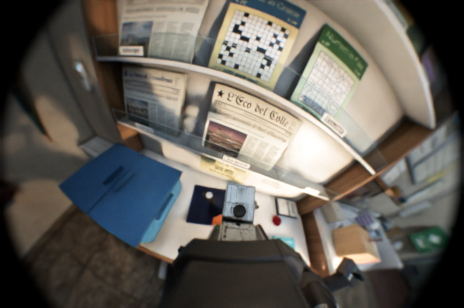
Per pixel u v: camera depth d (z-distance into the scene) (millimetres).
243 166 353
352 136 259
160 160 541
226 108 284
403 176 276
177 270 57
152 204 252
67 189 143
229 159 342
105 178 215
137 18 114
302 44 148
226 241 79
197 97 302
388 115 159
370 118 195
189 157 524
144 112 309
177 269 57
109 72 195
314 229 456
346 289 603
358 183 291
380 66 98
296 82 216
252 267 50
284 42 144
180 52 175
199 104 319
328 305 52
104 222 159
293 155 388
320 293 73
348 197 527
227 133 331
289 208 568
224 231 140
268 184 555
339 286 84
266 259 55
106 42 132
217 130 330
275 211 550
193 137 393
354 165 329
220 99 271
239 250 66
